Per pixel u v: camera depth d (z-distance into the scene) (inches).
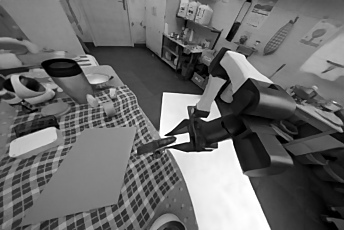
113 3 80.21
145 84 70.77
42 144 11.18
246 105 6.19
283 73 58.15
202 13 66.18
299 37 49.24
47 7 21.24
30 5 19.96
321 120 39.89
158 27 88.41
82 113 16.03
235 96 7.98
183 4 73.69
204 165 16.91
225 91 75.78
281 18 51.09
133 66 83.41
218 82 15.68
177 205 11.36
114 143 13.84
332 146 43.30
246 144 6.20
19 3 19.16
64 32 24.98
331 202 44.72
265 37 57.98
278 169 5.17
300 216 38.16
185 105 26.10
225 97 76.43
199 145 7.87
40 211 8.72
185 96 28.74
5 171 10.03
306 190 45.77
